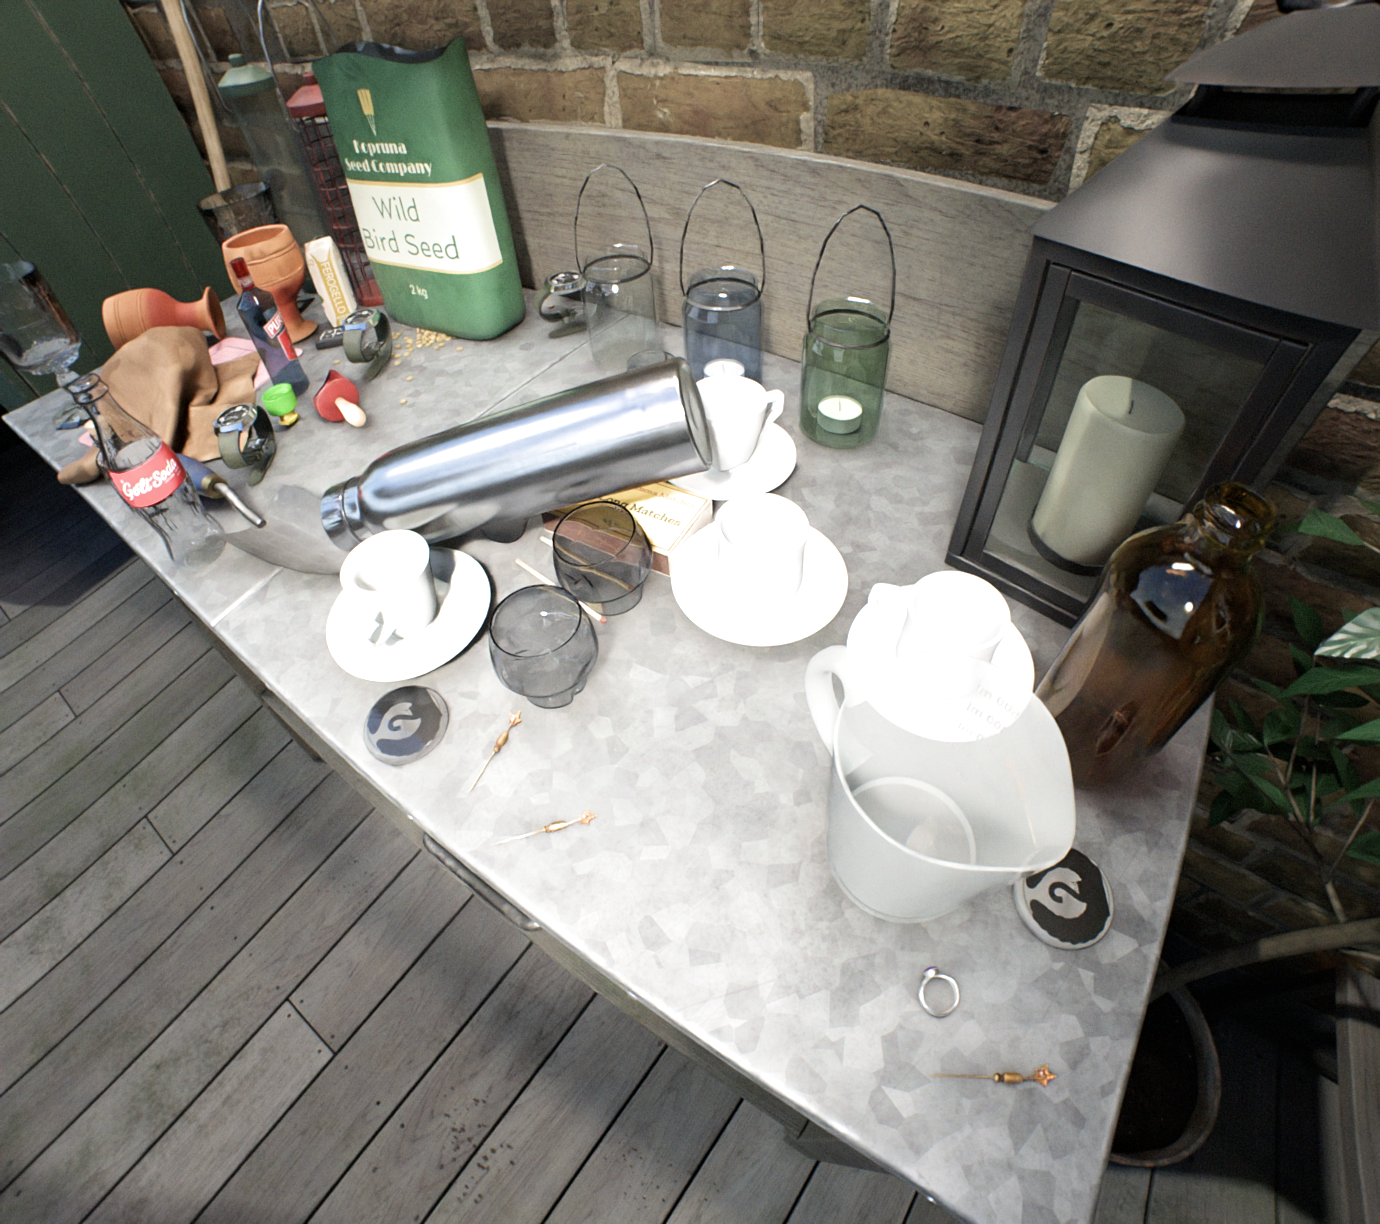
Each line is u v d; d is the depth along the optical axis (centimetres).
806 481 55.8
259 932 115.5
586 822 38.0
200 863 124.4
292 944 114.1
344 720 43.2
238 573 52.9
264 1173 90.9
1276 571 53.4
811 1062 29.5
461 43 54.3
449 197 61.8
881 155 52.4
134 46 97.8
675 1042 81.8
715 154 57.1
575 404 41.0
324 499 47.2
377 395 69.0
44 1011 106.5
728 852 36.6
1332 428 44.5
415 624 45.3
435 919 117.3
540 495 43.1
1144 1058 76.7
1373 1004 69.8
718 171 58.1
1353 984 71.2
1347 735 25.4
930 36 44.0
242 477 61.6
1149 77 38.7
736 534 47.7
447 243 65.7
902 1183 87.4
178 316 78.0
